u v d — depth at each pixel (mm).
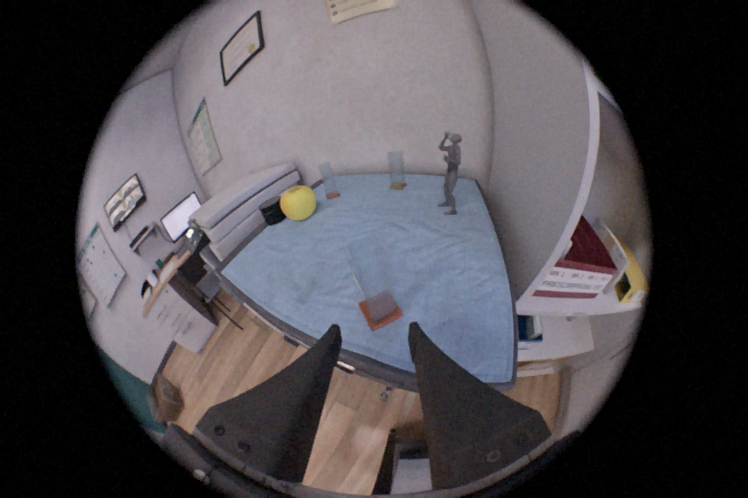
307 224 336
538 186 141
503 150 253
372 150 483
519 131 163
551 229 115
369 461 349
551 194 111
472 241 219
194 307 922
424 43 194
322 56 289
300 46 261
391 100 353
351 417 597
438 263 203
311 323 168
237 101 464
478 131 314
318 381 50
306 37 232
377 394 698
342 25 191
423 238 244
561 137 65
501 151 266
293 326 167
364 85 341
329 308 181
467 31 112
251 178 563
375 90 345
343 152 522
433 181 405
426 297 171
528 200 174
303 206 320
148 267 692
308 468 283
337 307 181
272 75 358
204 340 926
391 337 144
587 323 216
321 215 354
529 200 171
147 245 683
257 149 639
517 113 148
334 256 247
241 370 815
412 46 212
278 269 245
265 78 369
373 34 207
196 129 668
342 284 205
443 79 257
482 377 91
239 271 258
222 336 1044
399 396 668
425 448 295
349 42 241
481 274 174
